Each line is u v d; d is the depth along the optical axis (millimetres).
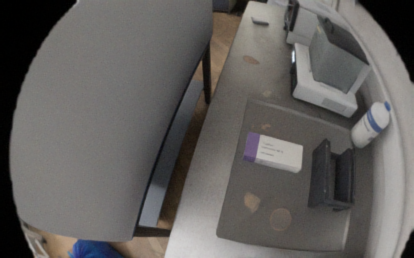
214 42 2033
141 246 1239
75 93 253
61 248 1133
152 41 457
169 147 1268
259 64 692
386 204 367
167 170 1210
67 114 247
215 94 631
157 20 427
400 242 215
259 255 450
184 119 1345
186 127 1322
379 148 523
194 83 1470
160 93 631
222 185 521
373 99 519
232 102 619
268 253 451
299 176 524
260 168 534
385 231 322
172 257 448
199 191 515
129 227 596
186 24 629
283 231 469
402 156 336
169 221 1318
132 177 573
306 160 542
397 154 350
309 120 594
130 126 498
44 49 106
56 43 136
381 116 391
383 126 403
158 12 409
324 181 422
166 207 1355
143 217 1098
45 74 149
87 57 246
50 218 216
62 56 175
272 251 453
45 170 207
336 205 402
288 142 524
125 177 528
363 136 505
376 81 475
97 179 388
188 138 1555
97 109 337
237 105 615
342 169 481
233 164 536
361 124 501
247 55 712
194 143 1539
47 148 208
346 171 454
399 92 339
